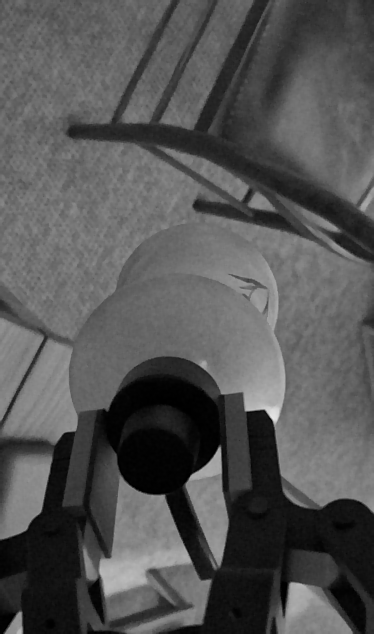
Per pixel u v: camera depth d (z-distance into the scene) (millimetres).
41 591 132
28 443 594
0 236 1327
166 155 1228
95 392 208
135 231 1490
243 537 142
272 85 984
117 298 208
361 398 2131
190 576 1994
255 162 873
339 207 746
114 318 206
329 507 145
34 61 1236
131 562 1837
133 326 203
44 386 583
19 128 1270
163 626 1700
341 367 2022
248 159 885
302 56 991
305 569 146
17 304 800
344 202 750
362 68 1070
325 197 766
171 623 1712
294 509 152
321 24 988
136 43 1333
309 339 1903
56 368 584
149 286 207
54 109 1294
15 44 1203
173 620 1714
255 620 119
